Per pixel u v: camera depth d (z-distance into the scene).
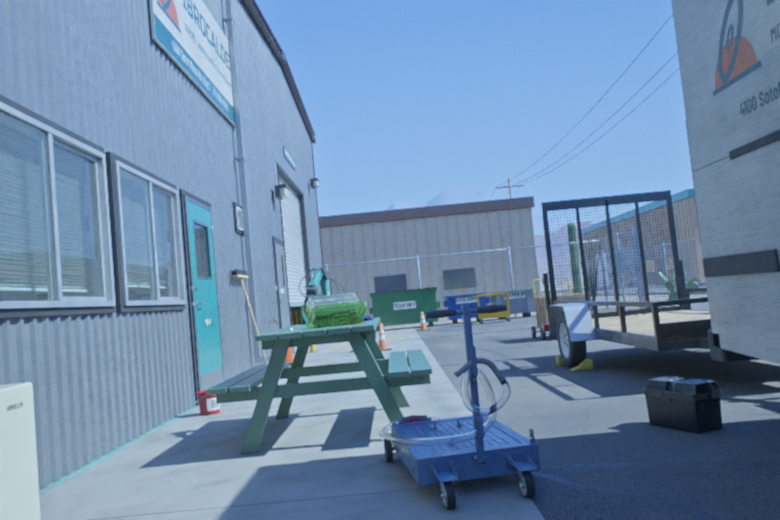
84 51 4.708
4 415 2.501
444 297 18.708
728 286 3.334
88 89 4.697
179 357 6.131
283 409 5.196
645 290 7.885
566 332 6.722
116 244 4.867
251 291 9.039
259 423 4.026
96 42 4.946
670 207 7.936
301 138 17.373
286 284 12.394
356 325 4.026
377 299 18.228
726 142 3.221
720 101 3.241
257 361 8.982
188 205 6.687
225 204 8.453
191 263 6.603
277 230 12.239
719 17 3.177
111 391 4.587
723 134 3.242
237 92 9.204
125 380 4.838
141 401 5.095
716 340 3.513
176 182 6.501
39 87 4.027
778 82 2.761
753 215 3.046
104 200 4.698
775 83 2.784
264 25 12.345
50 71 4.171
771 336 2.993
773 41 2.770
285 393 4.072
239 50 10.209
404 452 3.093
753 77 2.941
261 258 10.387
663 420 3.682
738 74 3.057
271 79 13.211
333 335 4.090
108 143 4.942
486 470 2.779
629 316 7.635
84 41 4.715
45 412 3.760
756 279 3.071
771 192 2.887
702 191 3.511
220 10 9.153
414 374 3.892
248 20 11.278
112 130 5.071
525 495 2.667
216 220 7.918
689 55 3.512
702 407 3.468
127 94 5.468
